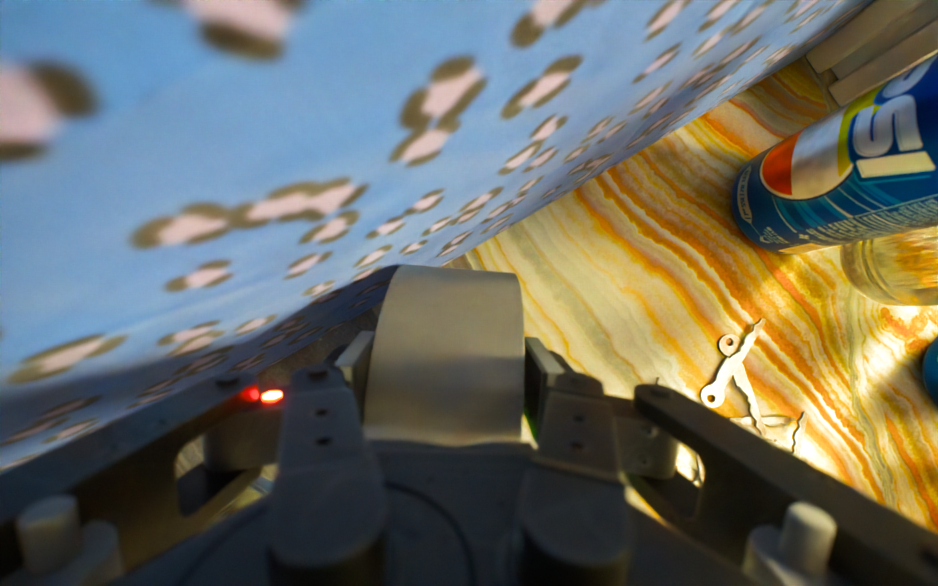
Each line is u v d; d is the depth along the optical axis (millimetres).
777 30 142
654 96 133
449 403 112
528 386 119
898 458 215
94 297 61
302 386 85
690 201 225
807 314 221
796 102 230
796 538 53
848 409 217
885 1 189
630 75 101
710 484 71
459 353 117
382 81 52
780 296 222
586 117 114
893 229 157
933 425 217
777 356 219
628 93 114
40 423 100
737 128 229
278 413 85
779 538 58
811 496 57
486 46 57
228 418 81
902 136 132
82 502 53
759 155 208
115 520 58
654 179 226
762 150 228
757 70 194
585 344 218
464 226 158
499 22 54
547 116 96
